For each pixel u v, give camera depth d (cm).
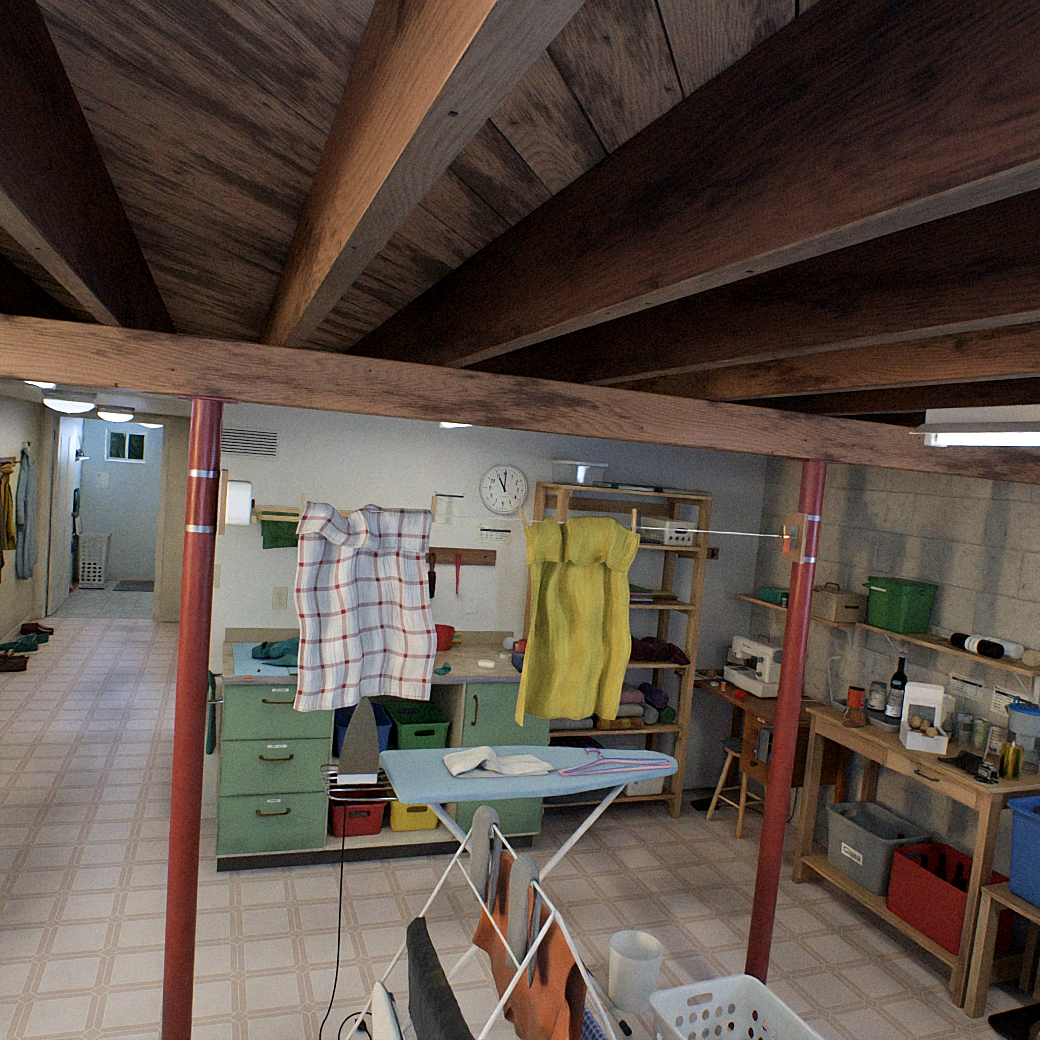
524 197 148.2
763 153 87.2
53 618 794.2
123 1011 258.6
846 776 410.9
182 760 202.5
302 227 163.9
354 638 217.0
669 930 336.3
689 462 476.0
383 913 331.2
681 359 178.6
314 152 133.7
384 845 371.0
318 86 109.2
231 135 129.0
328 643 216.3
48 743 477.1
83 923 304.0
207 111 120.6
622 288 117.4
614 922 339.1
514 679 380.1
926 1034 280.2
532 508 445.4
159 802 413.7
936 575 371.3
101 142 136.3
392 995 276.5
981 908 289.8
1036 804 291.4
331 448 406.1
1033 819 277.0
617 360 208.1
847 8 75.7
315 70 104.5
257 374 196.9
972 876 295.5
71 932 297.6
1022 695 326.9
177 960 206.2
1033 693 322.0
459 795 238.9
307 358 200.5
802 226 80.6
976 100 61.6
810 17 80.8
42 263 120.9
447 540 430.8
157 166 146.7
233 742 342.1
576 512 454.5
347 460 409.3
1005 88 59.2
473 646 433.5
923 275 116.5
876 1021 285.8
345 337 348.2
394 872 365.3
